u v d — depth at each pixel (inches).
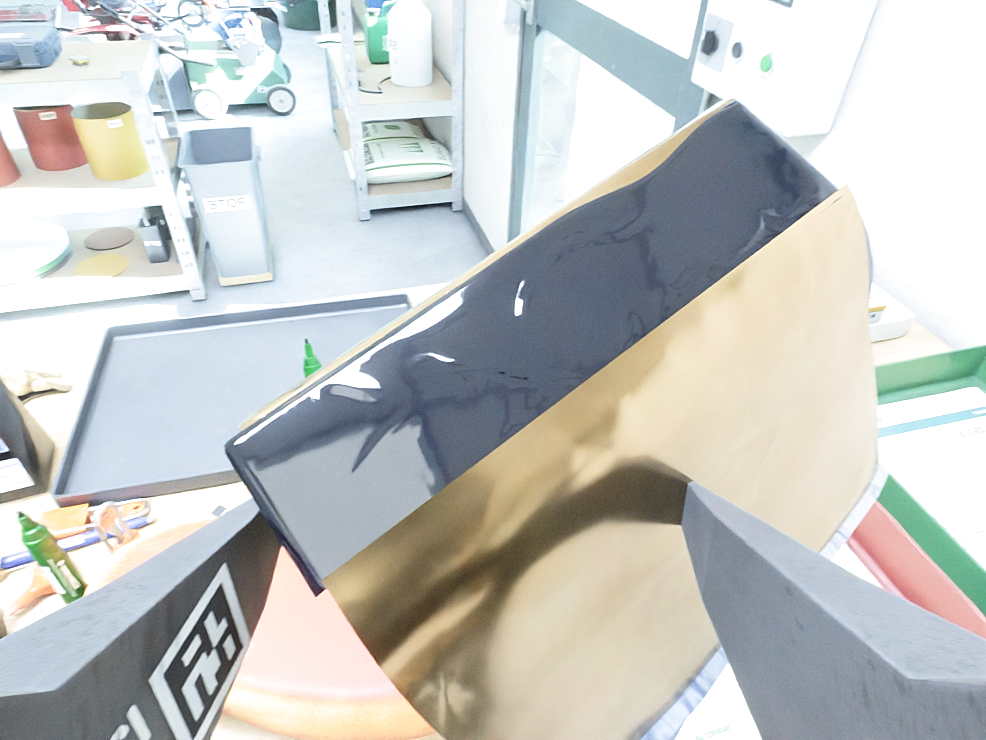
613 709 5.34
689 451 4.64
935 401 26.11
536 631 4.37
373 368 4.31
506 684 4.39
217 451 22.78
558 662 4.66
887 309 30.49
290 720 13.97
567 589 4.39
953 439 24.45
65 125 82.79
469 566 3.95
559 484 4.12
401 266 103.60
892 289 32.47
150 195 82.95
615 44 55.58
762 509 5.59
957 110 27.88
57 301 88.16
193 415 24.12
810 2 31.22
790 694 3.51
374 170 113.28
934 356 25.66
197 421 23.88
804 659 3.37
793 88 33.13
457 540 3.96
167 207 84.38
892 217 31.82
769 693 3.72
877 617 3.09
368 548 3.89
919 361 25.57
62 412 24.15
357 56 123.90
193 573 3.57
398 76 109.47
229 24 144.99
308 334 28.20
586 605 4.62
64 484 21.18
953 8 27.36
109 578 15.76
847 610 3.15
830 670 3.16
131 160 83.00
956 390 26.85
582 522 4.23
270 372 26.16
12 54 73.92
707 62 39.41
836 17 30.48
